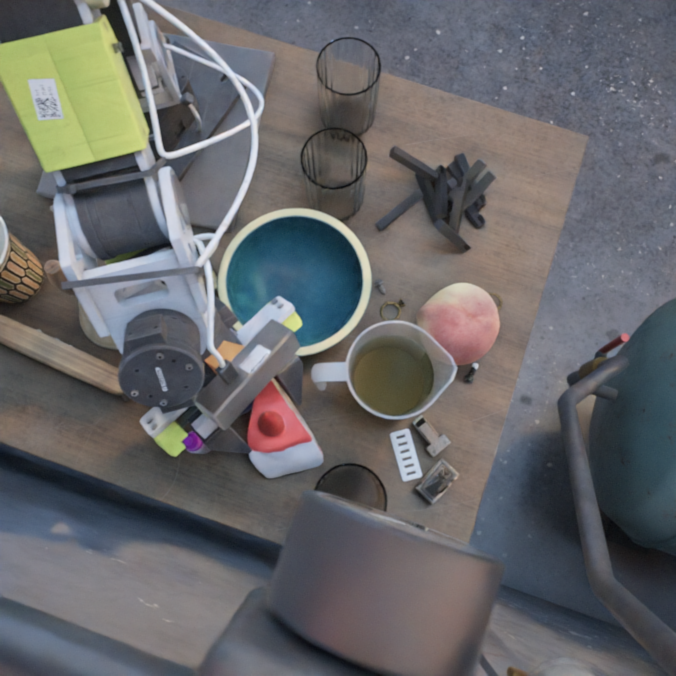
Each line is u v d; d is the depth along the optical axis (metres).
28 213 0.713
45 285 0.696
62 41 0.369
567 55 1.688
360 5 1.719
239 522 0.647
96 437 0.664
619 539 1.436
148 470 0.657
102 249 0.436
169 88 0.621
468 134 0.731
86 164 0.413
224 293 0.623
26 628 0.137
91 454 0.660
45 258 0.702
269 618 0.138
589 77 1.676
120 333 0.458
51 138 0.397
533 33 1.701
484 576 0.127
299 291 0.686
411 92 0.741
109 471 0.657
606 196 1.610
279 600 0.131
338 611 0.122
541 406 1.507
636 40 1.697
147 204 0.426
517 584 1.429
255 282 0.674
